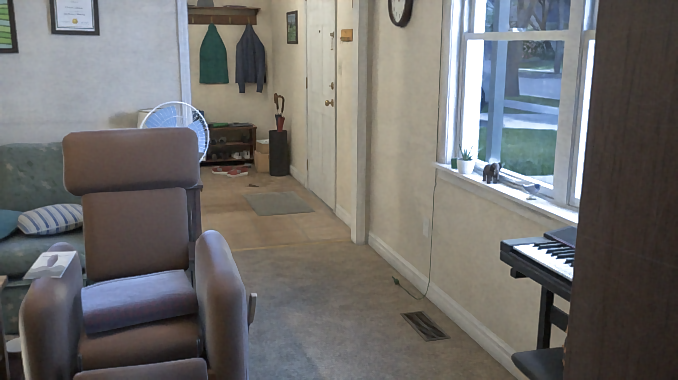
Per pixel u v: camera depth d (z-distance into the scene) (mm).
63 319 2076
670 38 245
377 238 4355
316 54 5630
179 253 2680
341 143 5050
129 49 3806
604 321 291
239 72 7344
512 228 2717
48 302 2031
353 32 4282
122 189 2617
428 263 3579
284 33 6812
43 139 3779
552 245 2030
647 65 257
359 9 4150
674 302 251
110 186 2590
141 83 3868
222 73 7364
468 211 3087
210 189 6194
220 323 2180
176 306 2224
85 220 2587
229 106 7518
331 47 5161
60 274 2200
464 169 3026
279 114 6866
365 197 4461
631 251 272
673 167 247
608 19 277
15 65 3650
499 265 2839
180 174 2664
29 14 3613
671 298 252
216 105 7472
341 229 4891
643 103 260
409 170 3758
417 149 3627
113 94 3836
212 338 2220
